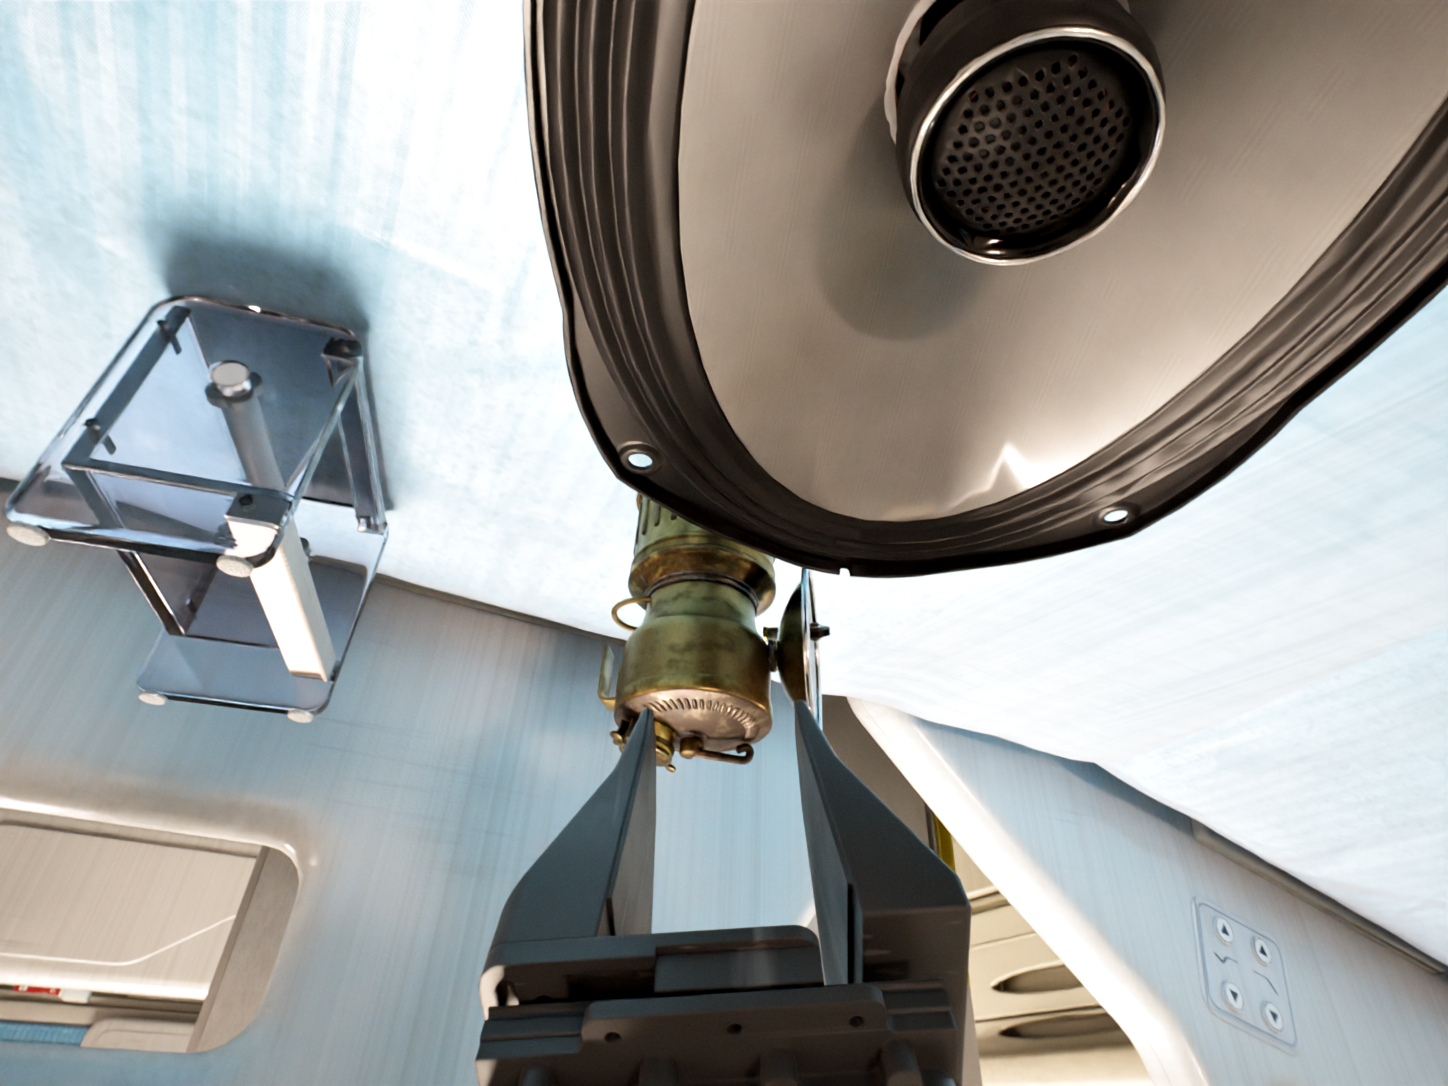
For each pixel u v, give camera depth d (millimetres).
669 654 252
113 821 346
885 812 175
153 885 1080
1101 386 173
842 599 376
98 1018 2357
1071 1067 961
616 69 117
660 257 144
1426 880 531
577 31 114
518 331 253
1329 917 646
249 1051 309
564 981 142
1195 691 437
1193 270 153
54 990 1622
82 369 272
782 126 137
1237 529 326
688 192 135
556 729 431
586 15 111
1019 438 186
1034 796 567
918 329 176
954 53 120
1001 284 170
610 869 162
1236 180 141
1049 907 533
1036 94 124
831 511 201
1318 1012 584
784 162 142
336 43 186
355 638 407
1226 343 156
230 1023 629
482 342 257
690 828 436
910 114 128
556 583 372
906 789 762
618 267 145
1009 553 213
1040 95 121
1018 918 1124
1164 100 123
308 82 194
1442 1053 623
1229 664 411
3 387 285
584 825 175
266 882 706
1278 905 626
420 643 421
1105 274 162
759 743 485
